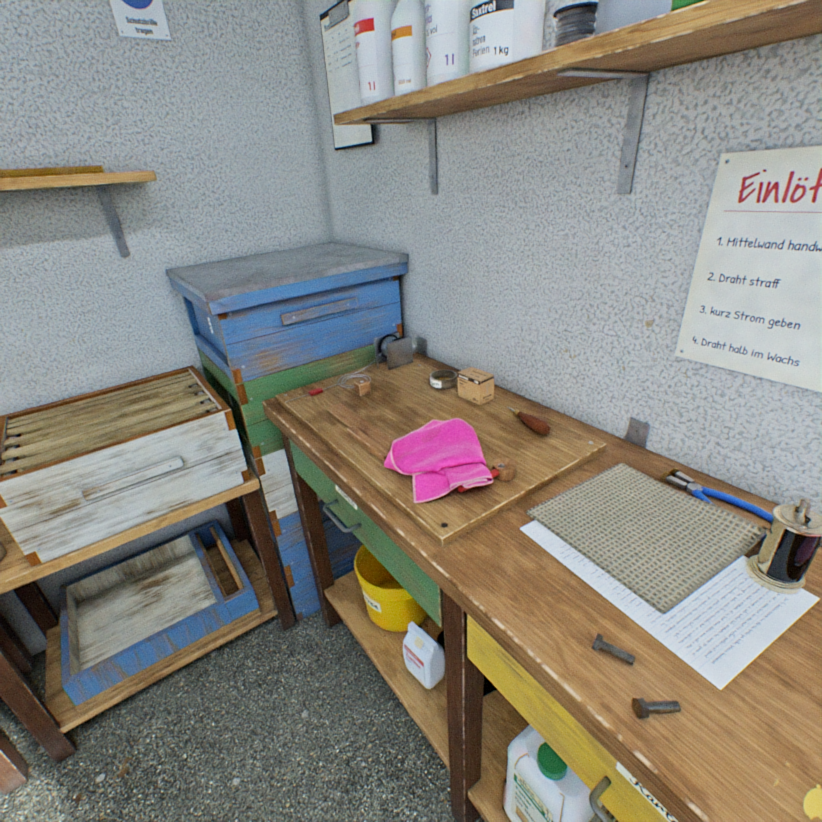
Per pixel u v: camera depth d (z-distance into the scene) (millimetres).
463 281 1149
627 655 508
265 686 1402
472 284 1126
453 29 764
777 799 399
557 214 874
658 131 691
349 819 1100
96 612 1498
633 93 696
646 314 796
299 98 1408
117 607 1510
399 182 1226
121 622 1457
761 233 626
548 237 907
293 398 1140
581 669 508
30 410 1268
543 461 831
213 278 1173
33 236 1172
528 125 862
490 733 1075
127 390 1357
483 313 1128
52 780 1220
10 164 1104
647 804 492
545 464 823
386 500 793
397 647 1286
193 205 1350
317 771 1192
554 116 815
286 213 1511
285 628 1566
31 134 1106
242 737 1277
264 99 1356
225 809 1135
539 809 801
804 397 650
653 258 756
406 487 792
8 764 1173
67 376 1323
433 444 886
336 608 1424
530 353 1045
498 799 963
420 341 1379
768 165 598
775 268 626
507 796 902
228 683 1418
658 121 686
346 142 1324
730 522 675
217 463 1217
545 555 658
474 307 1147
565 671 507
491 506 733
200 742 1273
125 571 1600
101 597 1552
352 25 1141
